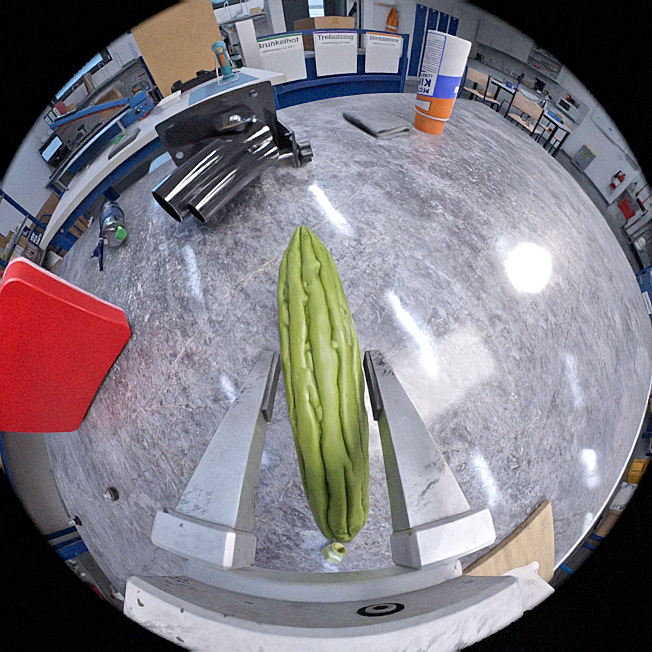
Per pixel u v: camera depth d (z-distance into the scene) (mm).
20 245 500
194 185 186
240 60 1137
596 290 212
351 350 93
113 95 707
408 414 67
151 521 160
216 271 251
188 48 289
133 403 210
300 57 630
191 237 272
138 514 161
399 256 242
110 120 948
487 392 193
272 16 373
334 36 516
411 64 1857
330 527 74
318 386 83
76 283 285
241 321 231
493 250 240
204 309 238
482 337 210
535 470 154
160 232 285
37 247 721
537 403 181
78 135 846
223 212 256
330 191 277
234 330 229
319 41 540
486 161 304
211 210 195
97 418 203
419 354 211
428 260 239
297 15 985
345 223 259
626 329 177
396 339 216
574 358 187
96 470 177
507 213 260
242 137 197
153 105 380
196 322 234
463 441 181
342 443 79
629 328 176
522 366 196
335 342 89
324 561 150
